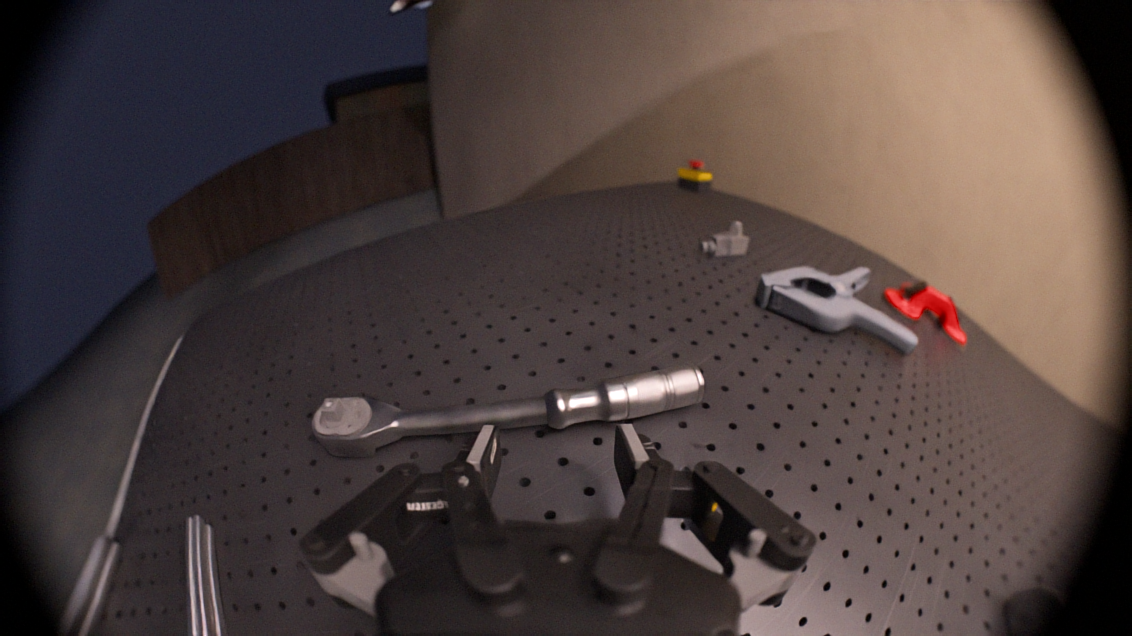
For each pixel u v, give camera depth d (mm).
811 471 145
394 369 253
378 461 177
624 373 241
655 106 947
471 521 72
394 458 180
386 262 452
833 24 303
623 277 369
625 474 122
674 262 401
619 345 269
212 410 189
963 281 263
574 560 64
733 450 173
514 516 151
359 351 274
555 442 193
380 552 66
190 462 130
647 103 967
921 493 84
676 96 862
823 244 482
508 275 386
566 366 251
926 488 83
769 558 55
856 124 430
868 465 130
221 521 102
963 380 135
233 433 174
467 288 364
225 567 74
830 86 438
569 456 184
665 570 57
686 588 50
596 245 454
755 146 727
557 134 1432
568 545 69
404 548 84
